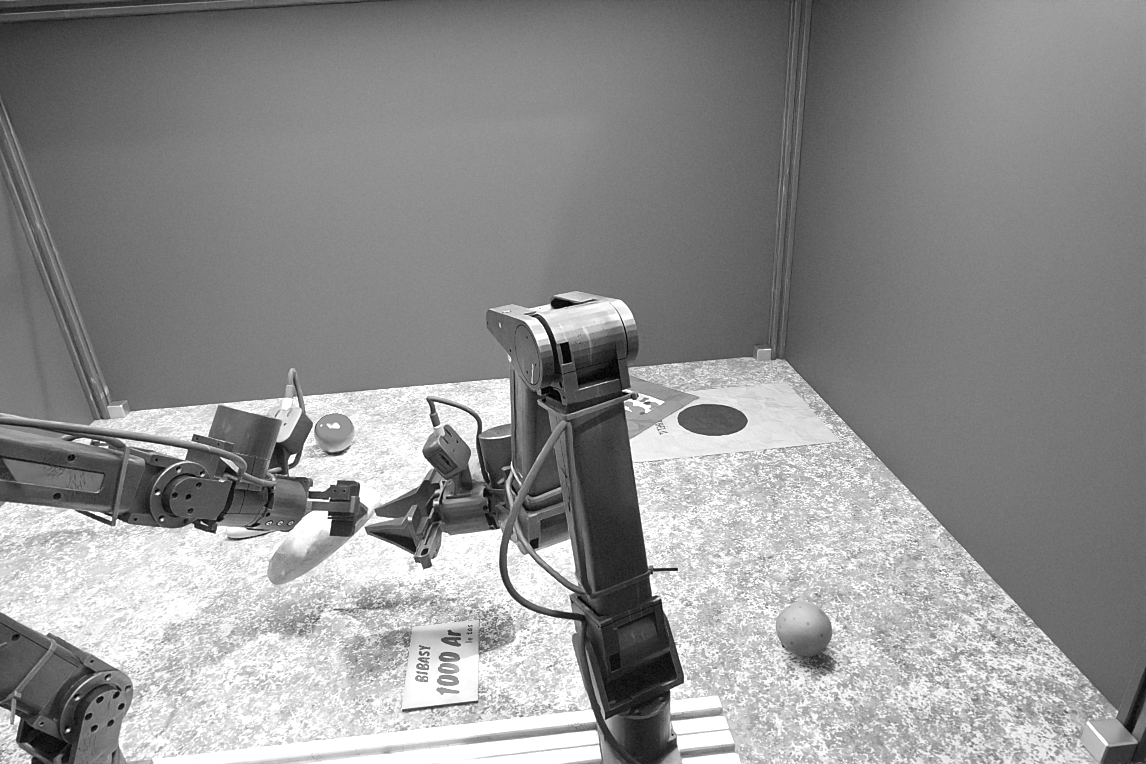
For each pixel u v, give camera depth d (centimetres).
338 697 78.2
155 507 61.7
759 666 78.6
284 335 144.0
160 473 62.0
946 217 91.7
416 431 132.7
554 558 97.3
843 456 116.3
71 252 134.0
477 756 66.0
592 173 135.9
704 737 66.4
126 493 59.7
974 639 80.3
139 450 63.0
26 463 52.6
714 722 67.8
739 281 147.3
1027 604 82.8
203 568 99.8
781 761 68.2
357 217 135.7
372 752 67.8
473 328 146.7
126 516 60.2
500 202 136.7
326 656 83.7
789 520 101.9
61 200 130.1
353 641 85.6
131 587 97.0
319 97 126.6
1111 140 65.8
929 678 75.9
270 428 71.3
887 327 108.8
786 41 129.2
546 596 90.7
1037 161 75.2
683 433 126.0
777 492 108.3
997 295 83.3
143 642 87.5
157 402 147.6
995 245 82.9
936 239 94.3
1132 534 67.4
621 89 130.2
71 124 125.1
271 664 83.1
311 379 148.4
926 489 102.0
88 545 106.3
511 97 129.2
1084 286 70.4
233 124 127.2
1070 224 71.5
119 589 96.8
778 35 128.7
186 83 124.0
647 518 104.3
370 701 77.4
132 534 108.2
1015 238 79.5
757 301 149.5
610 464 58.0
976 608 84.5
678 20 126.3
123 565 101.5
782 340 150.4
